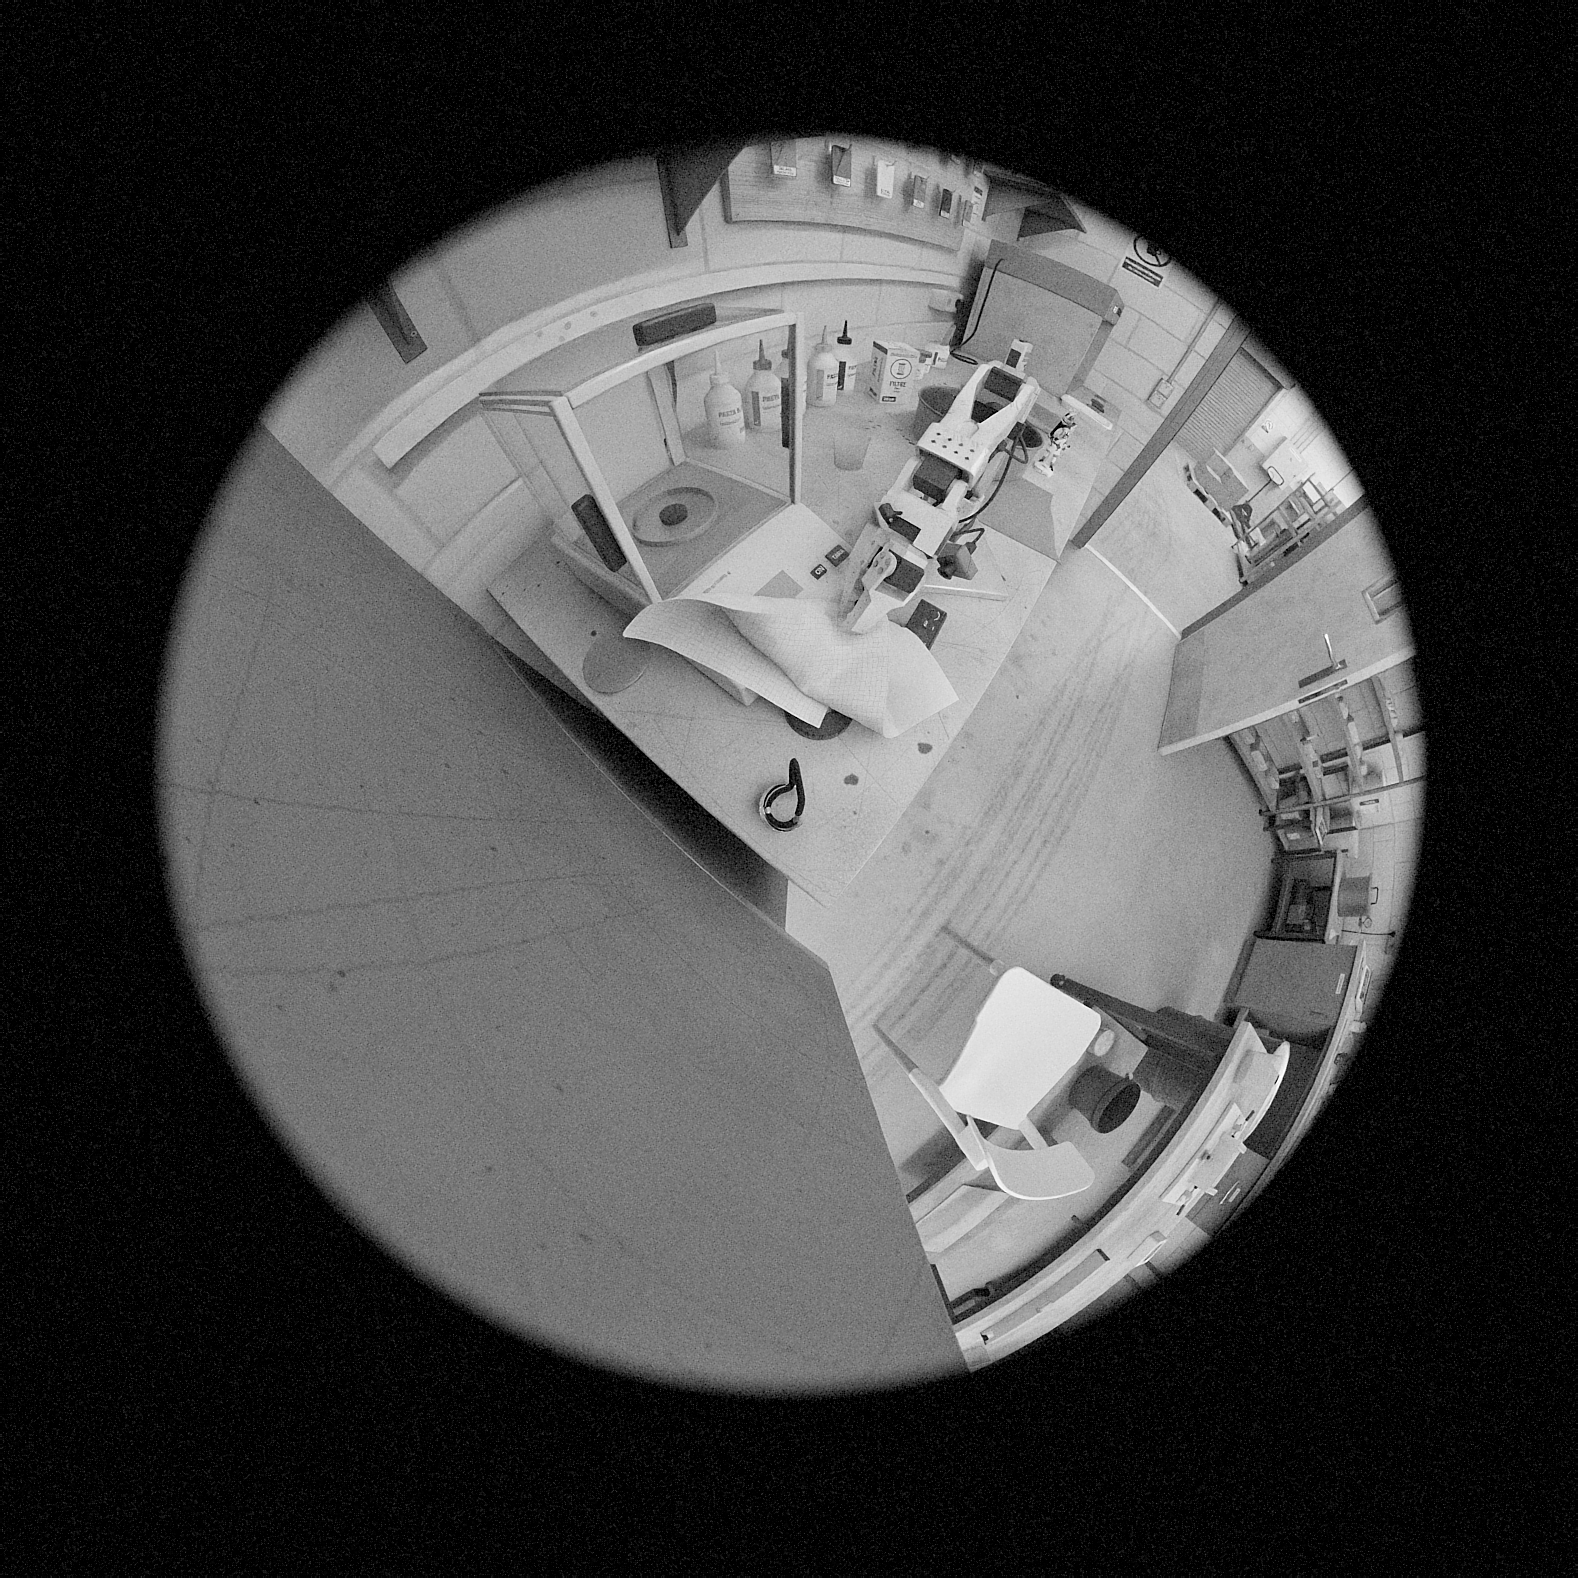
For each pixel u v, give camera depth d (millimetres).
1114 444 929
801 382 200
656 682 383
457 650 250
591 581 369
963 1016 1071
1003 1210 590
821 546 345
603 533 205
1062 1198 733
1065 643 1413
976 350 668
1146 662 1408
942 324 625
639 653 383
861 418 517
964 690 381
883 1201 62
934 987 1103
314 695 57
